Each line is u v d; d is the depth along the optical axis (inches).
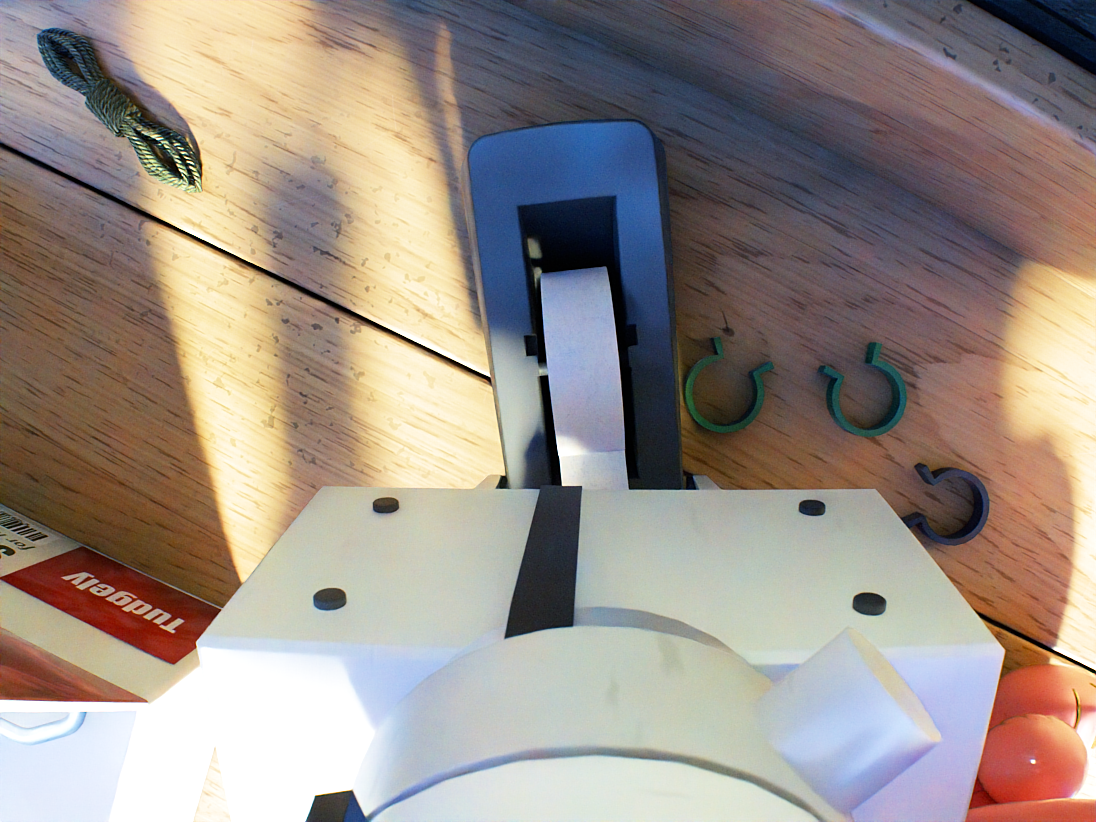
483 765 3.77
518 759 3.75
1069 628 11.65
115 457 12.34
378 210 11.94
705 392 11.80
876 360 11.33
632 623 5.16
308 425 12.14
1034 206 9.55
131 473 12.34
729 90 11.07
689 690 4.20
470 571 6.69
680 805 3.36
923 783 5.60
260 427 12.19
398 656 5.59
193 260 12.13
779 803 3.61
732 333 11.74
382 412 12.07
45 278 12.28
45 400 12.37
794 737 3.95
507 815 3.35
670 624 5.25
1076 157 7.85
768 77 10.03
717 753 3.76
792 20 8.31
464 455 12.04
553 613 5.23
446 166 11.85
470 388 11.99
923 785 5.60
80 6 12.05
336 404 12.11
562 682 4.22
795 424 11.75
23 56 12.14
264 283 12.08
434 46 11.78
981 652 5.33
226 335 12.15
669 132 11.66
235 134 12.00
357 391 12.08
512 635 4.99
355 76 11.86
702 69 10.80
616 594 6.29
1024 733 9.20
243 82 11.96
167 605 11.58
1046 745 8.98
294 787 5.93
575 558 6.22
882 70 8.37
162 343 12.21
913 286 11.56
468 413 12.01
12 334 12.36
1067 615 11.64
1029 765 8.92
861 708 3.82
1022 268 11.45
